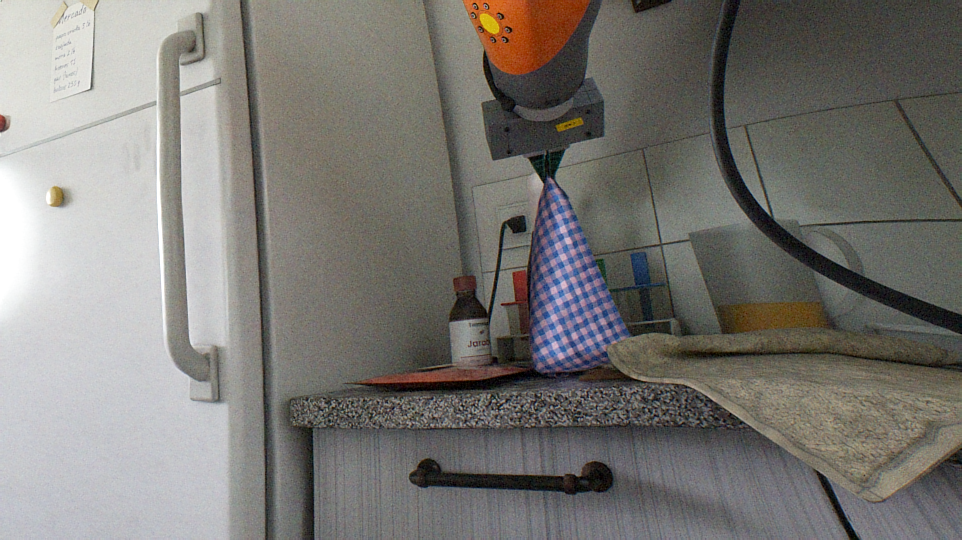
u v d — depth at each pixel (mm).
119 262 893
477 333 849
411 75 1175
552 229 738
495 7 619
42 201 1044
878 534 402
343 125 983
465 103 1239
